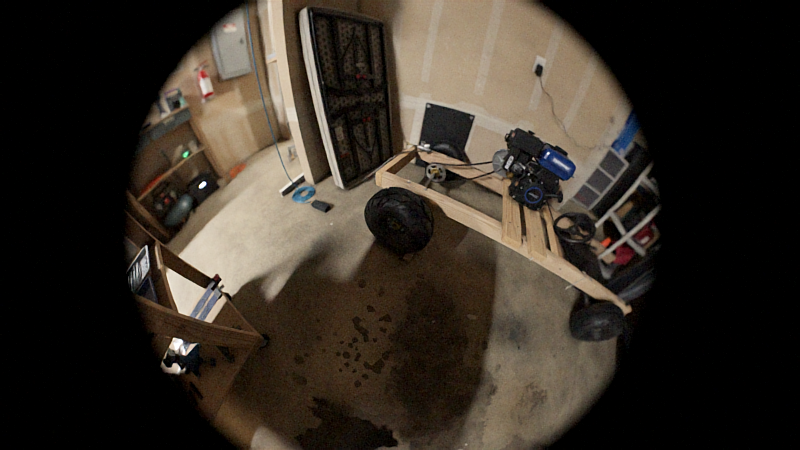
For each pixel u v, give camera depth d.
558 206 1.078
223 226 0.855
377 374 0.494
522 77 0.610
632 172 0.466
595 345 0.438
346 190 1.168
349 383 0.458
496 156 0.768
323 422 0.333
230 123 1.104
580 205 0.952
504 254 0.905
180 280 0.530
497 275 0.809
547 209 0.804
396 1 0.488
